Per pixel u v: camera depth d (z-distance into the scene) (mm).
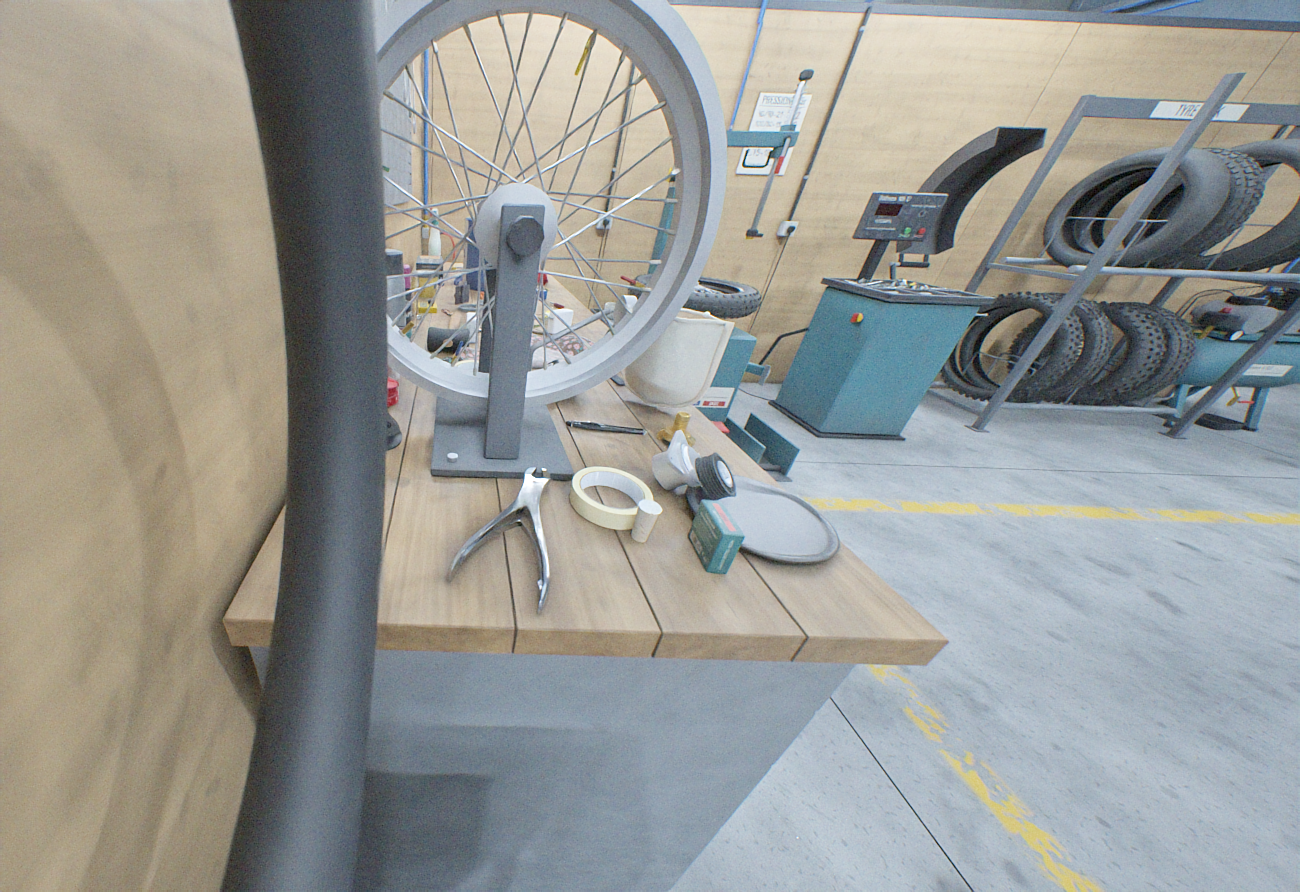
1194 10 4356
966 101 2474
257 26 166
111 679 288
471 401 655
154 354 318
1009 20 2302
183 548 362
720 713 485
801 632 398
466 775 563
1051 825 992
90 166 257
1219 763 1117
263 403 508
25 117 218
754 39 2349
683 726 499
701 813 613
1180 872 928
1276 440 2774
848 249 2866
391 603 410
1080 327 2411
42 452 233
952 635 1424
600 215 2741
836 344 2504
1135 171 2369
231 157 417
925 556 1742
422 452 646
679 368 731
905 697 1239
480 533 471
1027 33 2327
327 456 234
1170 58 2373
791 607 422
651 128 2550
